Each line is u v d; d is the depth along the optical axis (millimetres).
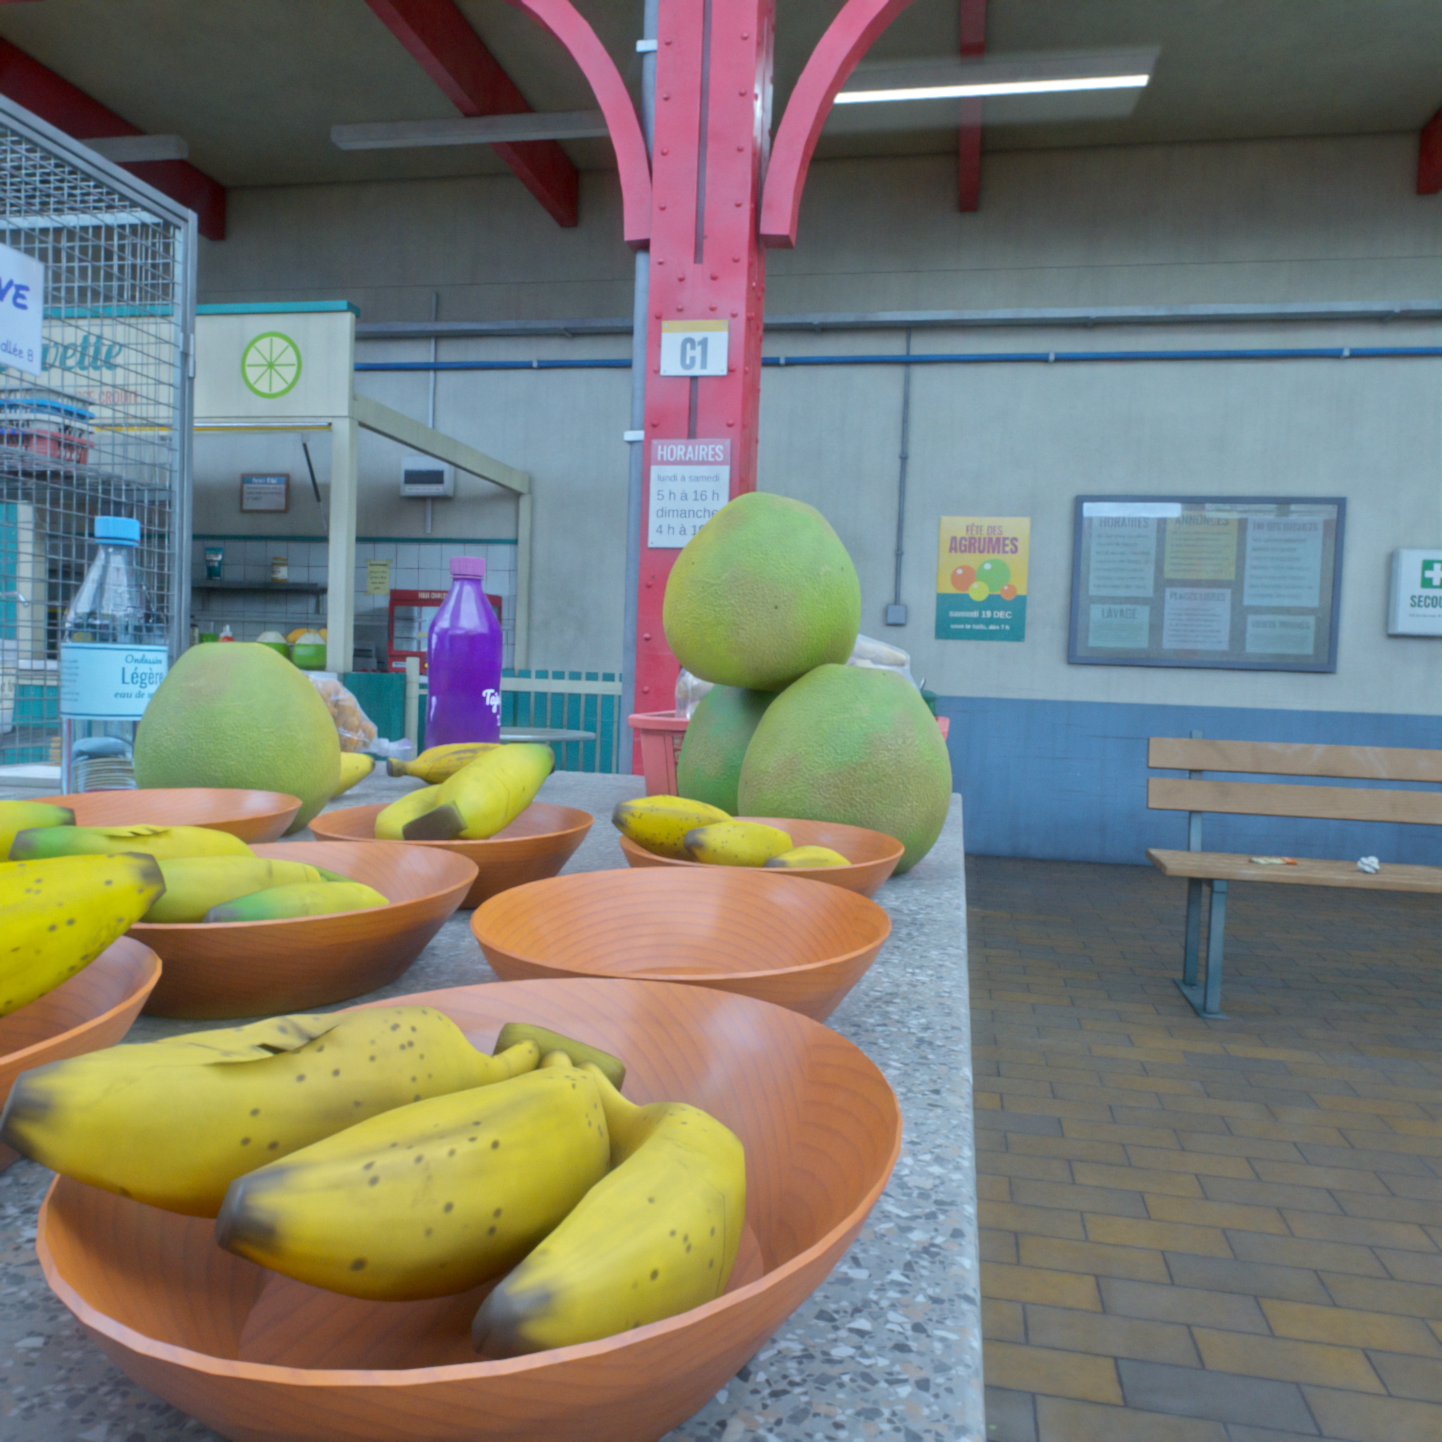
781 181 3568
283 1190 172
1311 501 6365
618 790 1269
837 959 372
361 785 1222
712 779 894
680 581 817
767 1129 290
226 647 836
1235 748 3962
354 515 5203
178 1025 412
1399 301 6140
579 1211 183
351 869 565
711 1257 198
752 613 787
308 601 7585
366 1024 228
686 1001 330
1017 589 6724
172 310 5224
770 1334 197
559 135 5725
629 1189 192
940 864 839
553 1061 295
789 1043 305
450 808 596
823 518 833
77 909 326
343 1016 225
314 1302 231
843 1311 242
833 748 736
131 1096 187
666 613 831
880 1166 222
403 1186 182
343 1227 175
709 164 3518
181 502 2579
